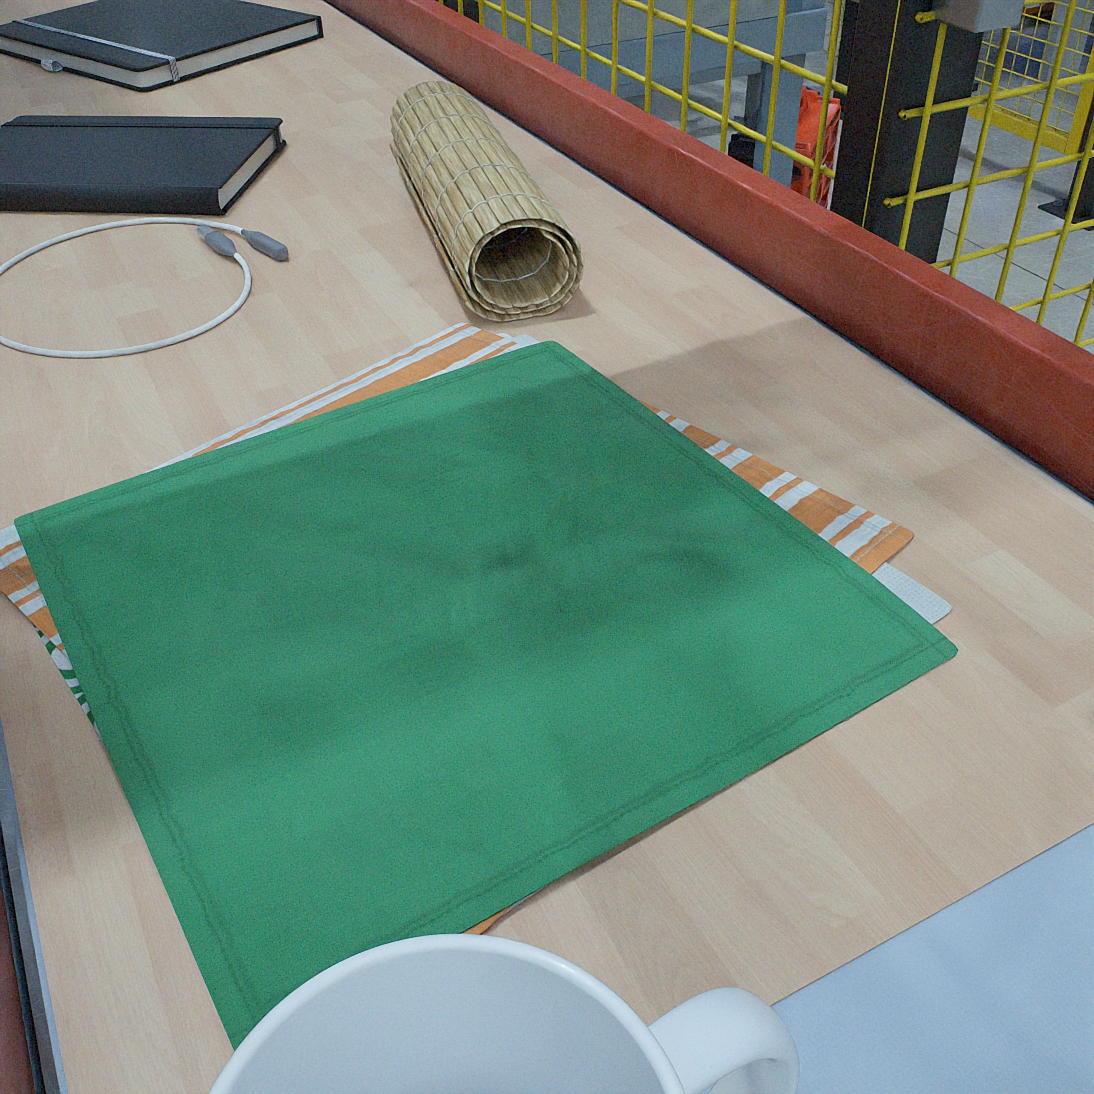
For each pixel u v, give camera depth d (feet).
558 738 1.156
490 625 1.291
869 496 1.495
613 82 2.733
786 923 0.998
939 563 1.384
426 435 1.606
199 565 1.387
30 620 1.329
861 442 1.596
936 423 1.631
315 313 1.942
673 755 1.135
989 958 0.968
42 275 2.091
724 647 1.255
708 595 1.324
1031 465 1.548
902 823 1.080
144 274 2.083
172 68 3.004
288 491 1.505
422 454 1.568
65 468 1.585
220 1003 0.943
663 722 1.170
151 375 1.786
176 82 3.035
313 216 2.280
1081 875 1.031
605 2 5.925
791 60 6.866
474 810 1.086
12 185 2.304
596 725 1.168
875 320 1.781
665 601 1.318
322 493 1.500
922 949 0.977
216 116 2.803
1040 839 1.061
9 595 1.355
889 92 1.917
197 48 3.076
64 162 2.396
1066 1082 0.881
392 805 1.092
